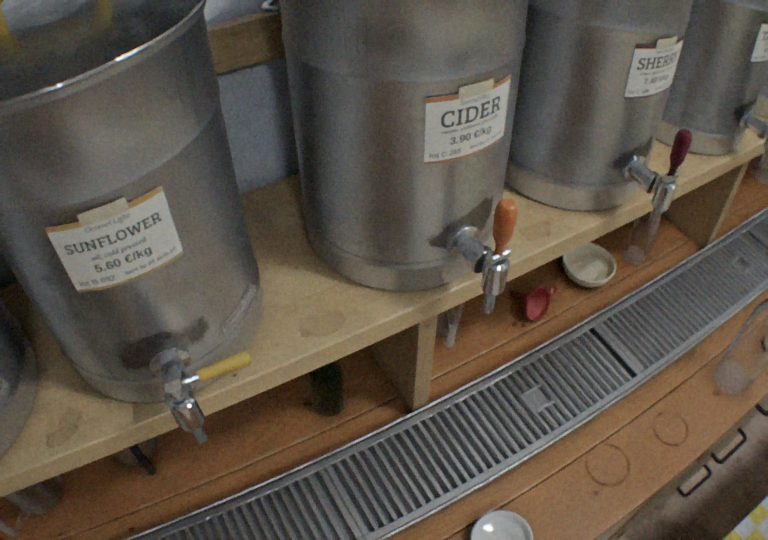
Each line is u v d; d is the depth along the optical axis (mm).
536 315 1050
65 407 588
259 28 659
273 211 799
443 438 886
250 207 807
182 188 453
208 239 508
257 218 791
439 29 457
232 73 714
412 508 795
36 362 624
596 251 1128
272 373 628
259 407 939
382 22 453
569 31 608
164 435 902
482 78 508
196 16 400
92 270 443
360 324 662
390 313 672
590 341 1000
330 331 656
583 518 781
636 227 1206
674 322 1004
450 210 610
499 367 978
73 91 337
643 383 923
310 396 952
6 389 536
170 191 443
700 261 1124
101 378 562
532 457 849
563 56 633
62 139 358
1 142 346
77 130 359
